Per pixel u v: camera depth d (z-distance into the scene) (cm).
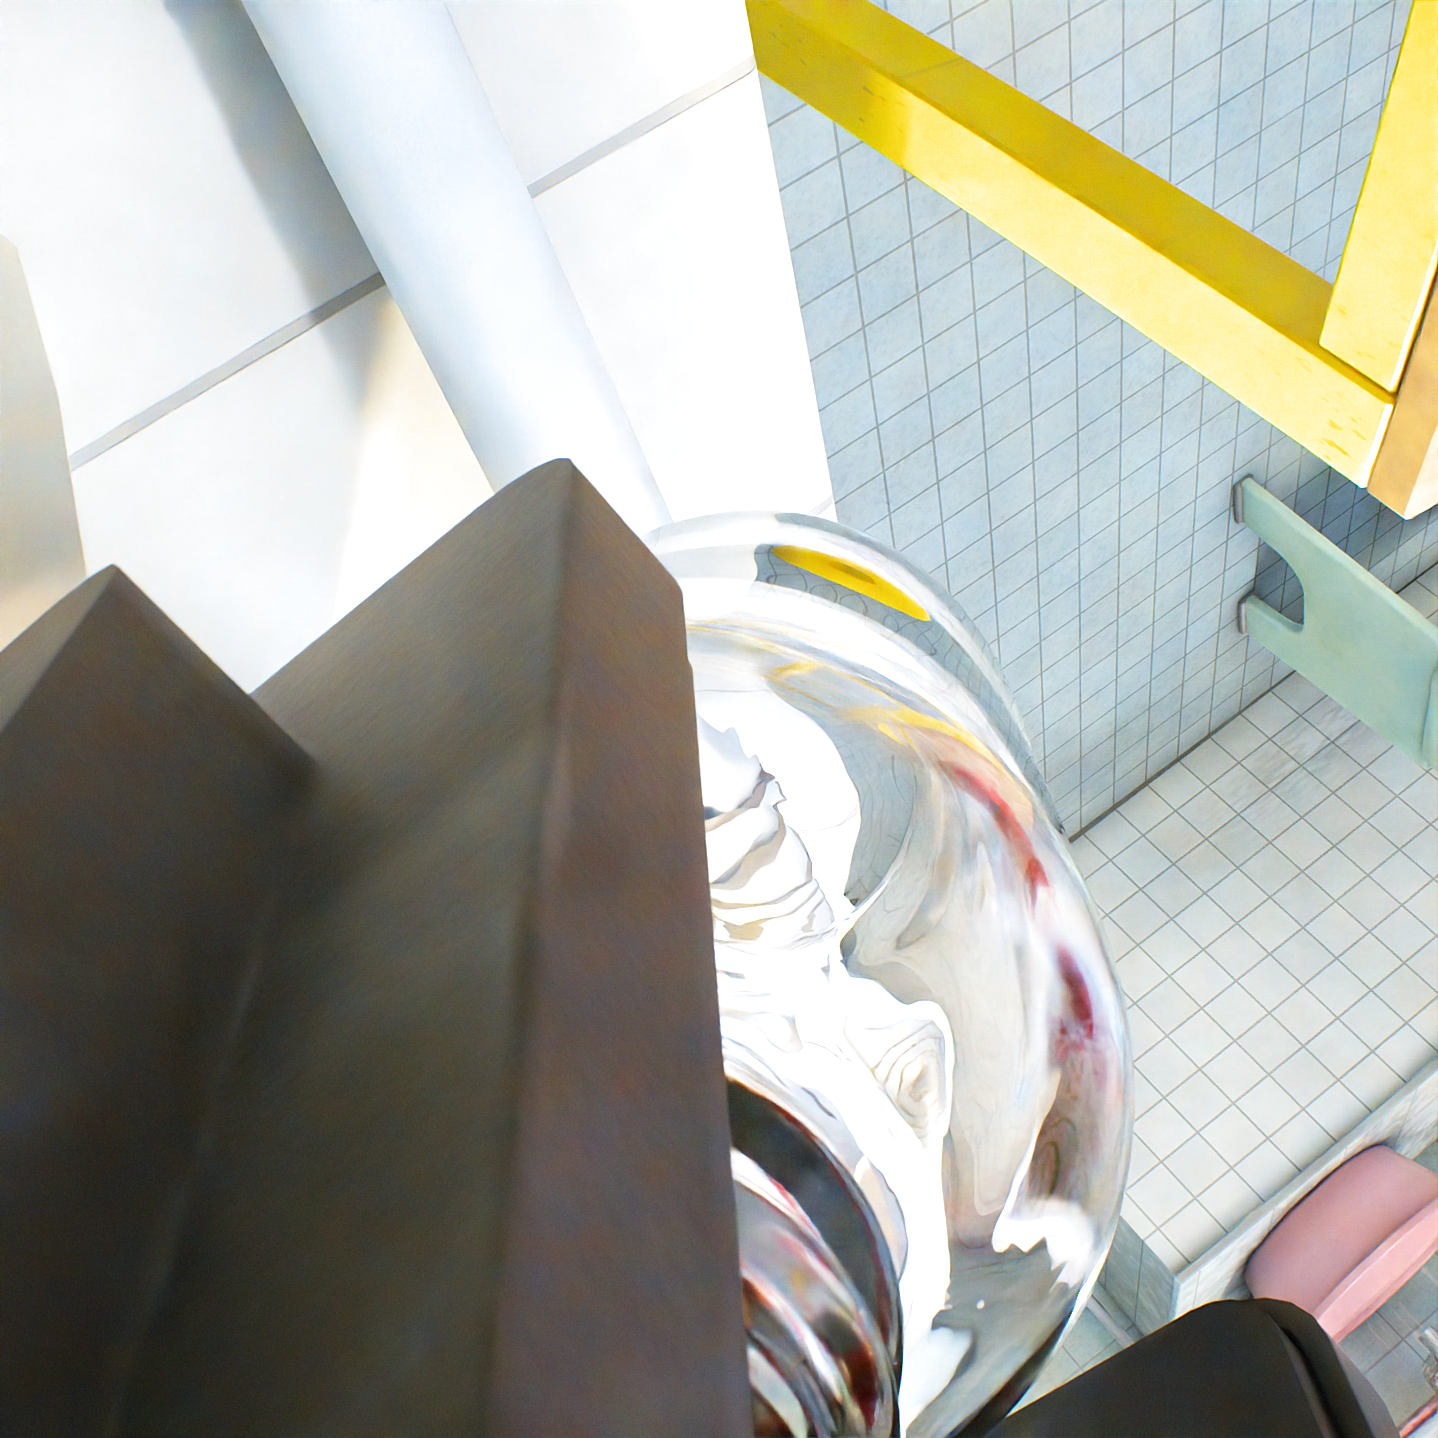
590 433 24.7
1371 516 201.2
